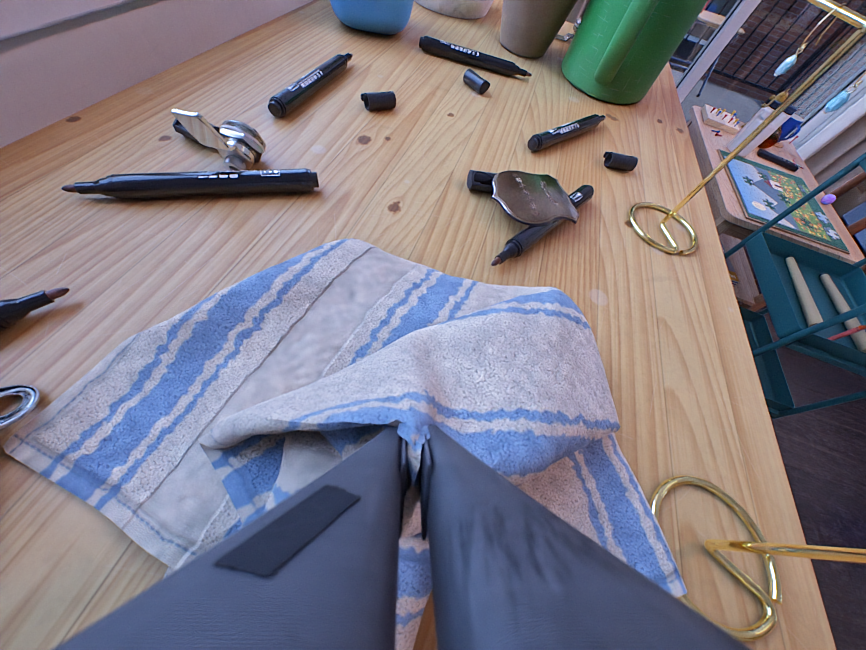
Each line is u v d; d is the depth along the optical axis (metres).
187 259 0.178
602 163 0.318
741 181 1.195
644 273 0.243
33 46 0.241
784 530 0.160
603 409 0.139
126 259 0.172
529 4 0.376
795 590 0.147
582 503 0.144
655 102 0.430
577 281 0.225
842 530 1.016
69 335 0.147
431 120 0.302
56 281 0.159
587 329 0.162
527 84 0.385
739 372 0.209
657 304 0.228
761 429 0.189
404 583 0.100
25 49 0.238
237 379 0.140
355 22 0.360
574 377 0.136
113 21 0.280
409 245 0.214
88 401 0.133
